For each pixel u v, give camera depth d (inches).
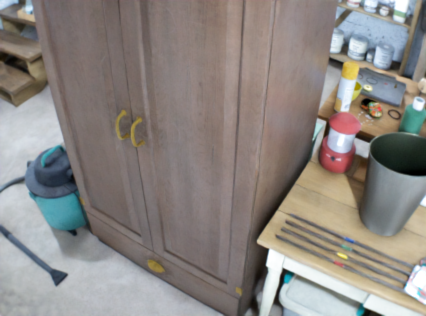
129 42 43.03
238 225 51.03
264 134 41.55
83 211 81.30
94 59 48.14
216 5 34.54
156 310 72.13
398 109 66.19
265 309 61.92
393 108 66.36
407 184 42.11
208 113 42.71
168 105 45.43
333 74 141.70
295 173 62.43
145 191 58.82
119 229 72.03
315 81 52.91
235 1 33.47
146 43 42.05
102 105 52.65
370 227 49.45
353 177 57.26
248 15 33.38
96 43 46.24
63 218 79.37
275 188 54.34
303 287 67.90
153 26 39.91
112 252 82.03
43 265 76.51
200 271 64.09
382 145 47.76
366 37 138.43
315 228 50.32
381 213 46.63
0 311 68.18
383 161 49.63
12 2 138.06
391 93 69.99
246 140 41.85
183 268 66.81
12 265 77.12
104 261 80.14
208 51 38.00
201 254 60.64
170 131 47.84
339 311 63.91
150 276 78.01
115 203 66.82
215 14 35.16
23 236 83.42
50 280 75.38
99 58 47.49
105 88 50.18
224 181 47.75
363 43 135.29
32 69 122.47
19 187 95.02
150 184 56.93
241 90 38.48
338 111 64.70
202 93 41.54
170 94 44.23
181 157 49.51
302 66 45.04
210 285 65.15
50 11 47.73
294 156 57.47
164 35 39.82
